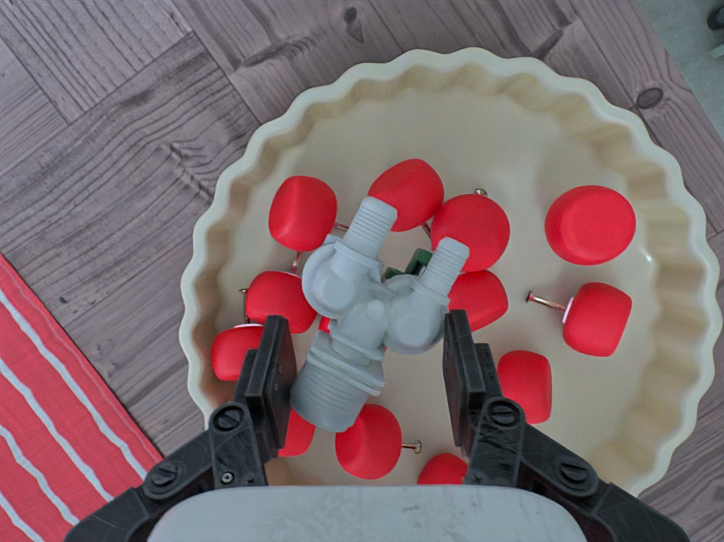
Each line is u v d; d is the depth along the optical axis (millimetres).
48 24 271
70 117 276
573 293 278
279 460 282
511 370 252
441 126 268
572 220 226
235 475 126
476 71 239
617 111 232
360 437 253
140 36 271
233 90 274
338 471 291
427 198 236
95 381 292
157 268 286
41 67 273
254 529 106
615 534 115
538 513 106
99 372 293
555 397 285
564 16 269
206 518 110
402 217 238
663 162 234
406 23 269
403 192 233
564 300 279
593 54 271
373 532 103
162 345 291
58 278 287
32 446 297
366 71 230
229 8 269
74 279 287
